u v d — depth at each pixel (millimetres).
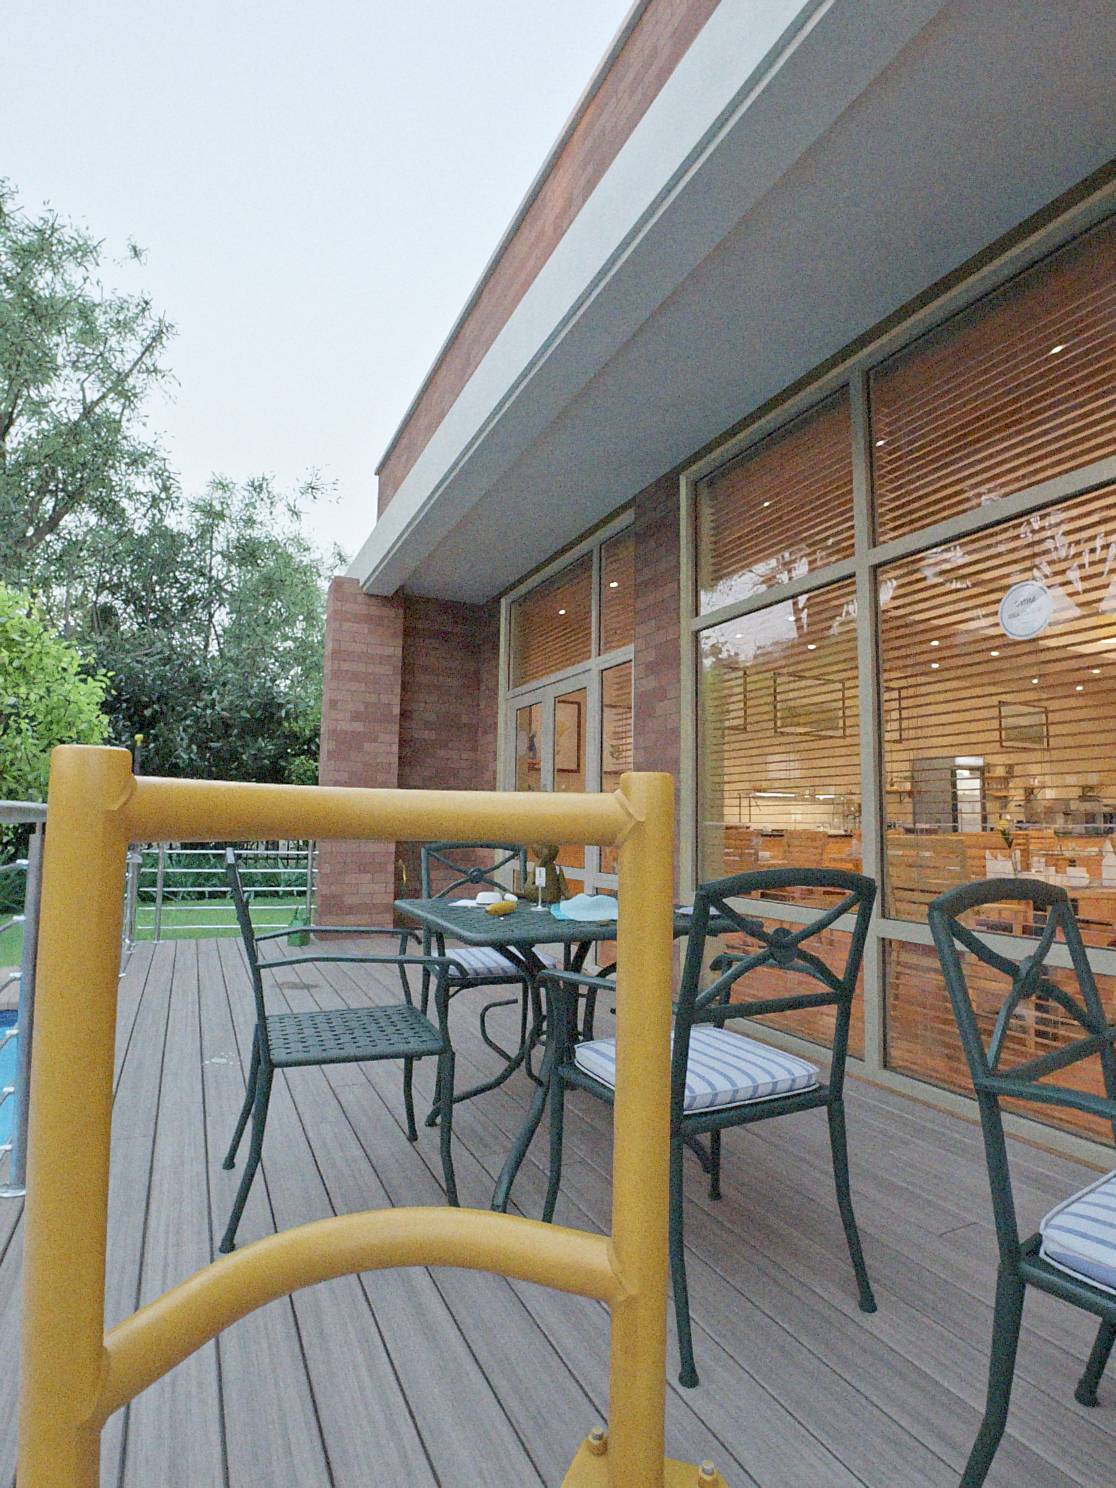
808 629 8385
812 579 3460
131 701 10756
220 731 11596
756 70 1977
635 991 1073
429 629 7158
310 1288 1606
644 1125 1054
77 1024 798
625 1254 1046
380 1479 1125
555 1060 1822
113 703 10042
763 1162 2264
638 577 4772
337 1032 2076
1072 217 2440
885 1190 2085
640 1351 1028
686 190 2336
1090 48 1948
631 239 2599
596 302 2869
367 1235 1121
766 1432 1229
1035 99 2106
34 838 2052
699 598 4345
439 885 7010
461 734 7215
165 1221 1858
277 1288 1034
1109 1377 1342
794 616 7872
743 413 3867
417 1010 2326
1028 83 2058
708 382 3598
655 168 2420
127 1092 2733
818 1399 1303
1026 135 2224
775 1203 2015
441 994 1954
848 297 2980
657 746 4473
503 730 6823
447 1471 1144
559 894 2691
